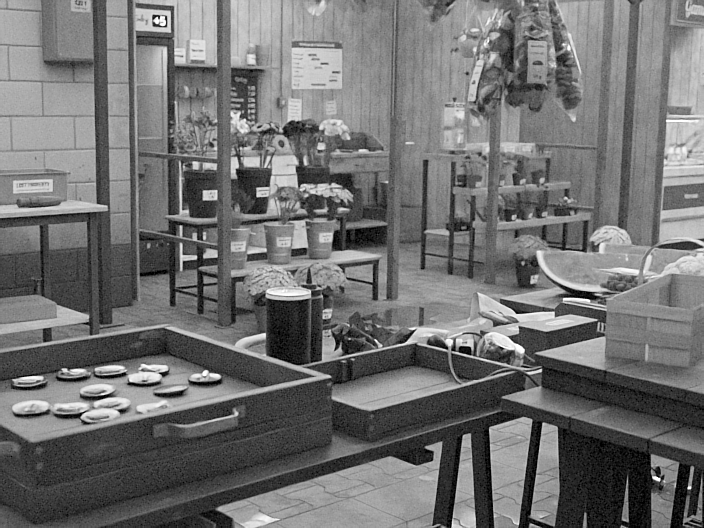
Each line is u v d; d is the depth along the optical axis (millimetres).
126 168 6567
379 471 3820
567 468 1890
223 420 1465
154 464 1437
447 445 2558
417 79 9948
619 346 1829
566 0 9599
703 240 9861
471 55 8763
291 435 1599
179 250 8034
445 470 2560
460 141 8144
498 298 7182
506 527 3336
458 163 9665
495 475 3801
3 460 1384
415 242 9912
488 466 2631
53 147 6220
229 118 5953
